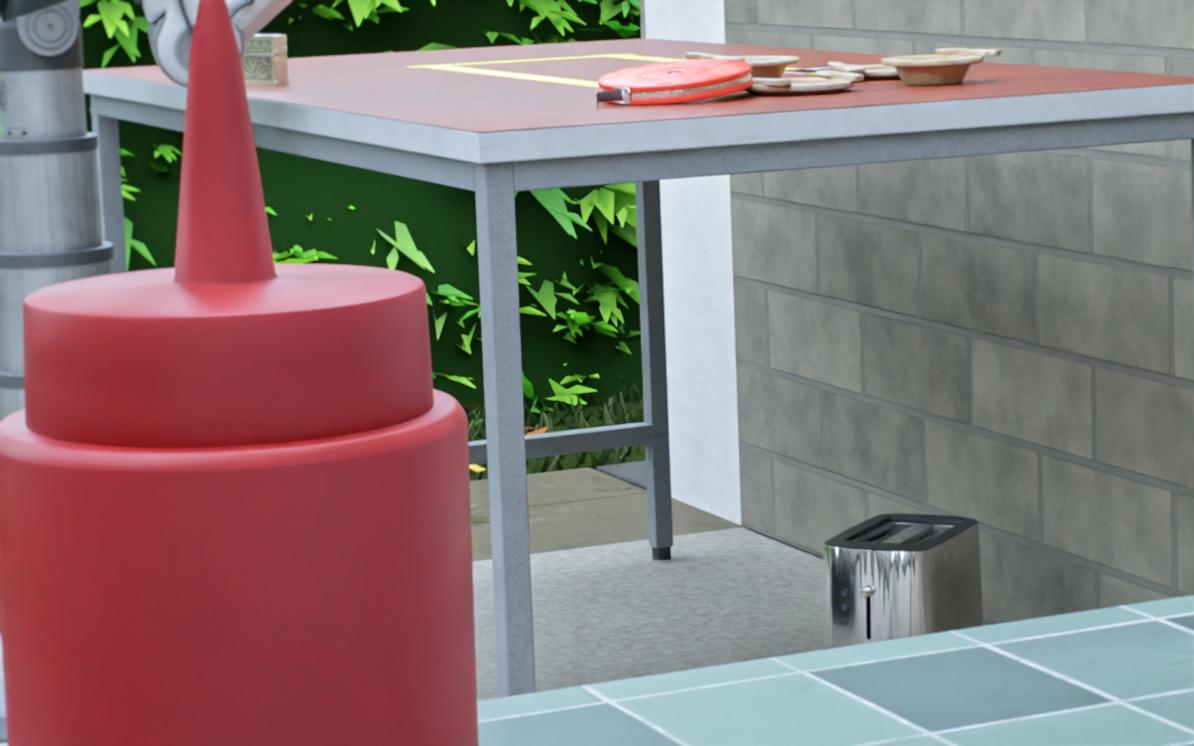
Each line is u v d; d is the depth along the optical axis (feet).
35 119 11.840
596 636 14.538
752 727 2.741
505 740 2.726
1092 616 3.107
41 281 11.860
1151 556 13.120
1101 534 13.473
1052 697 2.806
